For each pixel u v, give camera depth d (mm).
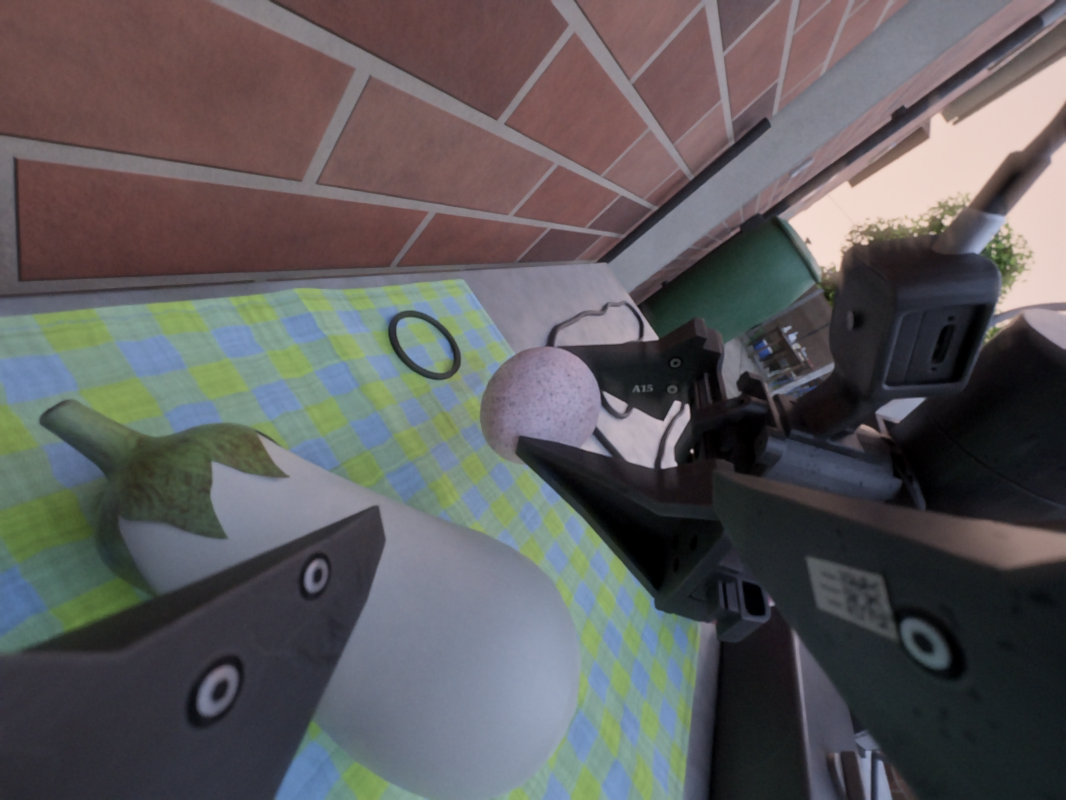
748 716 276
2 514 109
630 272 1820
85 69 127
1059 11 1575
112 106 139
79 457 125
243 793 56
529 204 412
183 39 135
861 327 140
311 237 260
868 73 1285
